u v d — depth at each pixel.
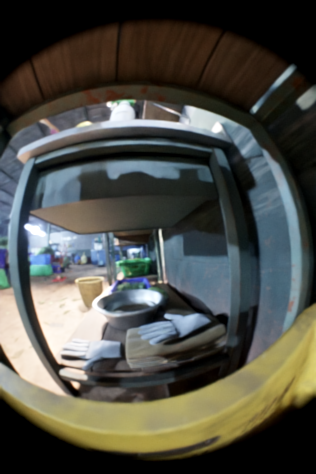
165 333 0.287
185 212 0.449
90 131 0.197
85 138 0.213
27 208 0.202
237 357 0.216
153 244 2.026
